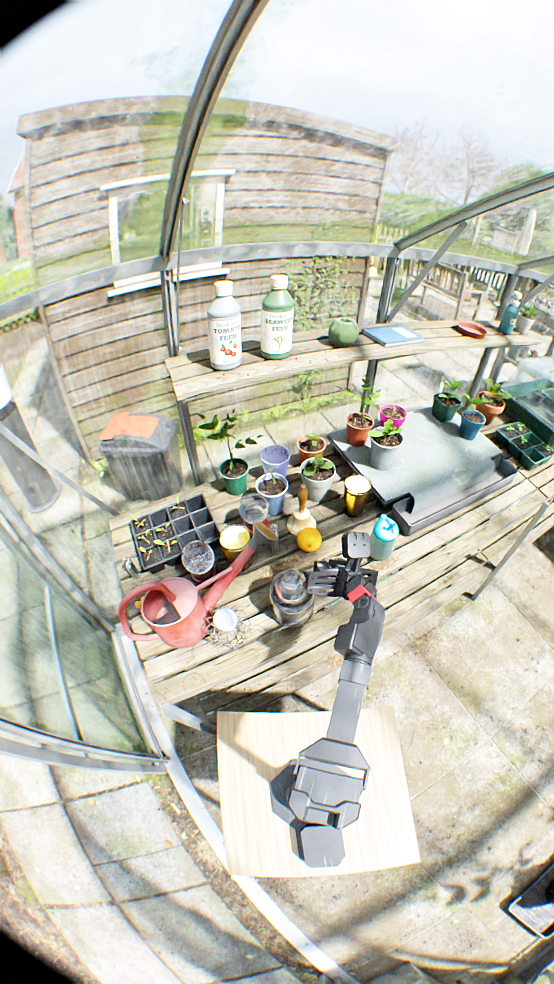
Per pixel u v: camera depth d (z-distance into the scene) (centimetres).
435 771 117.1
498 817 101.6
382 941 55.5
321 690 137.3
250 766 66.2
